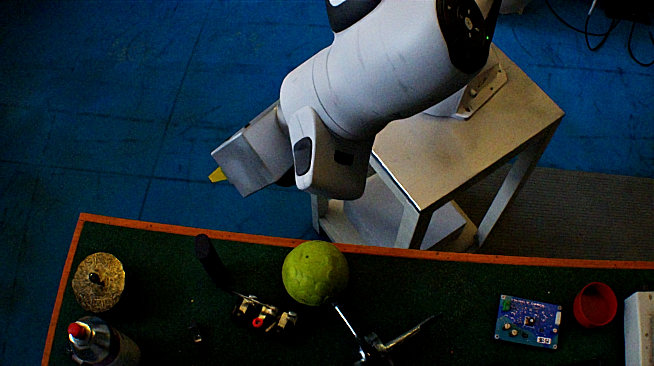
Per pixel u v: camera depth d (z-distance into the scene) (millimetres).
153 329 764
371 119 423
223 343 755
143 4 2297
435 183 891
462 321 771
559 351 737
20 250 1650
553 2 2306
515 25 2205
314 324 772
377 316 778
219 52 2113
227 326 770
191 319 758
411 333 722
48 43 2194
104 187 1787
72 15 2289
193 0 2294
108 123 1935
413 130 947
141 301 787
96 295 727
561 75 2055
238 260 826
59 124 1939
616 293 782
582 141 1881
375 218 1443
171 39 2163
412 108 401
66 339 747
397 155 920
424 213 886
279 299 793
